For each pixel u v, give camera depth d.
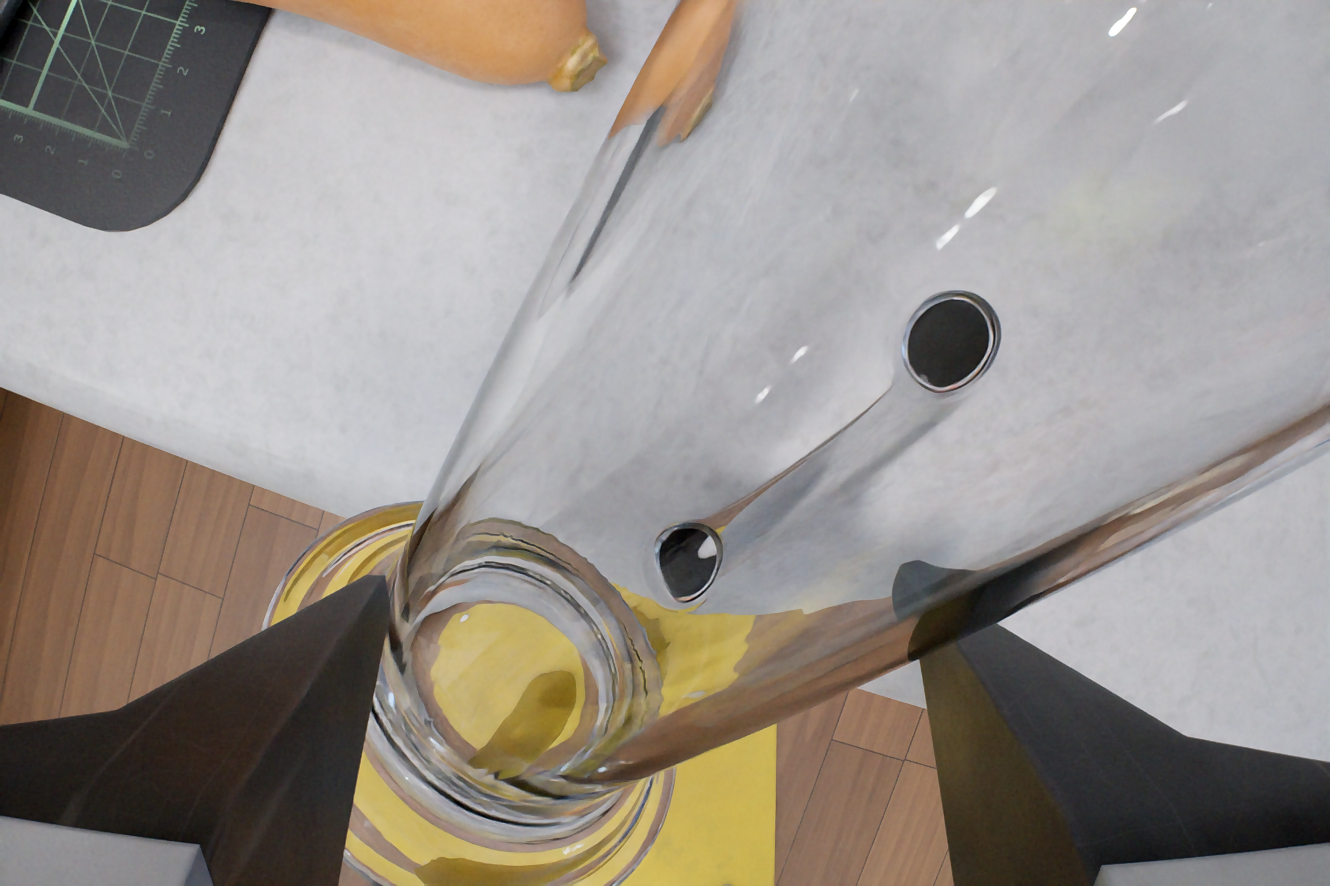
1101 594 0.234
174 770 0.086
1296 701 0.234
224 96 0.230
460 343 0.234
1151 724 0.100
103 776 0.083
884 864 1.155
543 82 0.232
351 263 0.233
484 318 0.233
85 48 0.230
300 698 0.101
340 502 0.240
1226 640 0.234
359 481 0.235
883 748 1.153
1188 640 0.234
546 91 0.232
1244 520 0.233
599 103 0.232
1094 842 0.082
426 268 0.233
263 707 0.099
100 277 0.234
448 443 0.234
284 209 0.233
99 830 0.078
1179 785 0.088
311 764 0.104
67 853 0.073
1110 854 0.081
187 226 0.233
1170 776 0.090
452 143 0.233
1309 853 0.076
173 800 0.082
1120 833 0.082
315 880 0.104
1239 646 0.234
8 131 0.230
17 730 0.089
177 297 0.234
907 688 0.239
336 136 0.233
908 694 0.241
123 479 1.153
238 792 0.084
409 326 0.234
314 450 0.234
